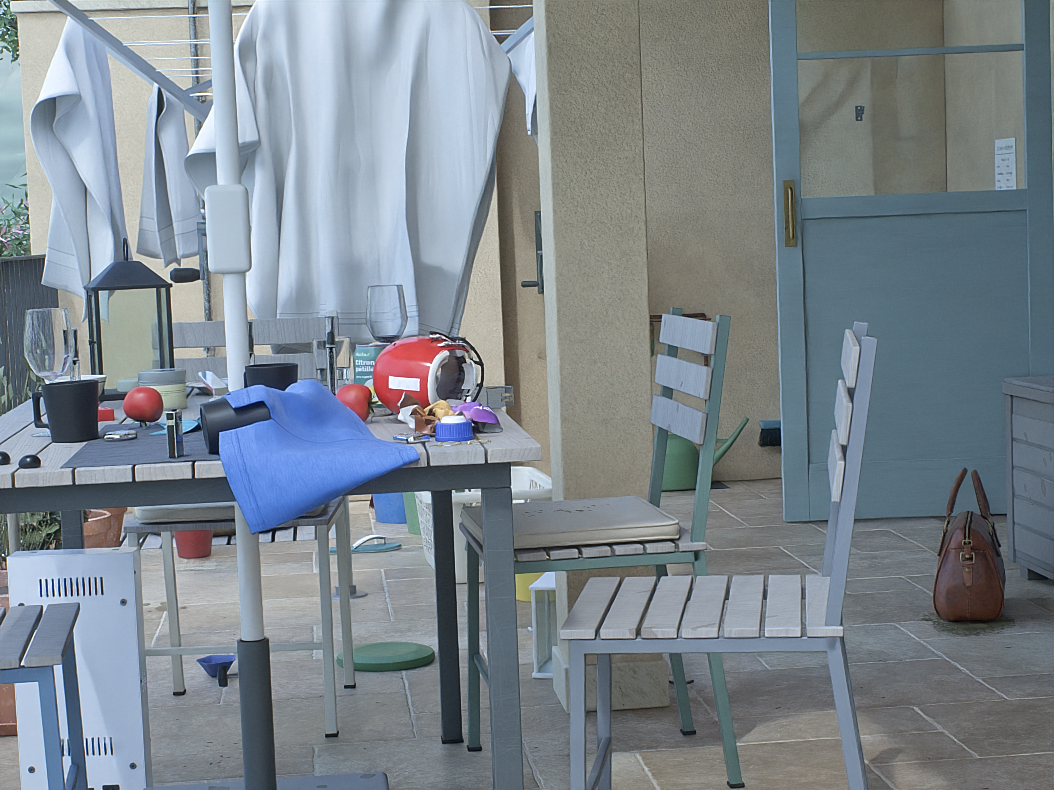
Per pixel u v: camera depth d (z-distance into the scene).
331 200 4.866
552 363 4.246
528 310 7.682
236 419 2.667
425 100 4.938
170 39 7.459
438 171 4.945
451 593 3.981
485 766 3.823
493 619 2.713
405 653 4.740
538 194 7.651
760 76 7.704
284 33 4.860
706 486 3.558
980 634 4.827
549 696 4.370
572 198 4.133
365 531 6.888
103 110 5.366
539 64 4.219
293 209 4.858
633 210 4.148
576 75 4.113
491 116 4.902
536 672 4.549
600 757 3.125
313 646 4.090
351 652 4.505
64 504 2.640
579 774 2.862
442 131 4.930
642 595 3.080
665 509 7.126
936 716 4.063
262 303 4.839
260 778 3.327
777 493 7.423
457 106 4.903
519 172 7.636
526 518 3.684
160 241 5.364
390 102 4.952
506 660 2.719
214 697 4.487
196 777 3.827
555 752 3.904
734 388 7.792
